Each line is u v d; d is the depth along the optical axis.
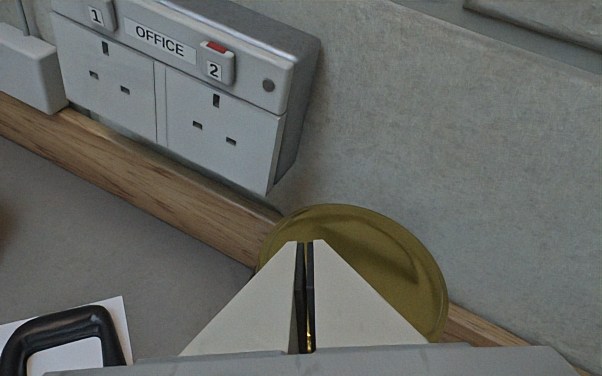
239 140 0.269
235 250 0.373
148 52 0.265
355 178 0.300
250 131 0.261
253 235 0.352
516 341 0.301
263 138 0.259
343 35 0.251
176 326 0.335
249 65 0.238
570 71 0.214
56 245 0.366
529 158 0.242
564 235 0.258
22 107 0.395
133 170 0.375
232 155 0.278
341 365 0.060
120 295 0.345
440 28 0.227
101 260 0.363
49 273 0.349
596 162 0.230
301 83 0.252
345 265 0.125
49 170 0.417
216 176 0.361
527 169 0.246
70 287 0.344
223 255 0.383
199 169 0.365
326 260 0.130
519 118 0.234
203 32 0.240
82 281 0.349
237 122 0.262
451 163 0.263
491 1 0.211
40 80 0.354
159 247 0.379
